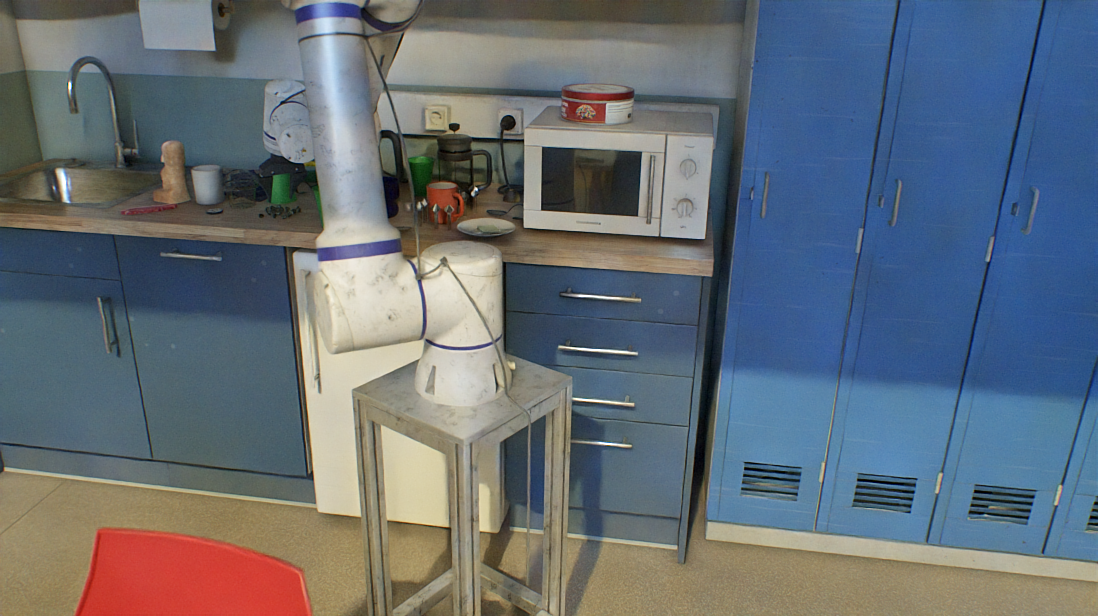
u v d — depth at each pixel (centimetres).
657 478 235.3
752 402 230.6
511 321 225.0
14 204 240.4
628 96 219.2
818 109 200.7
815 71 197.8
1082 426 218.5
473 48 258.5
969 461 226.9
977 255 207.1
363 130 157.1
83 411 258.4
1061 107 192.2
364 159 157.3
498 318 171.8
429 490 246.8
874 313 216.4
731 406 232.0
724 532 252.8
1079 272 204.7
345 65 154.5
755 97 202.0
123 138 287.5
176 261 234.3
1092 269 204.0
